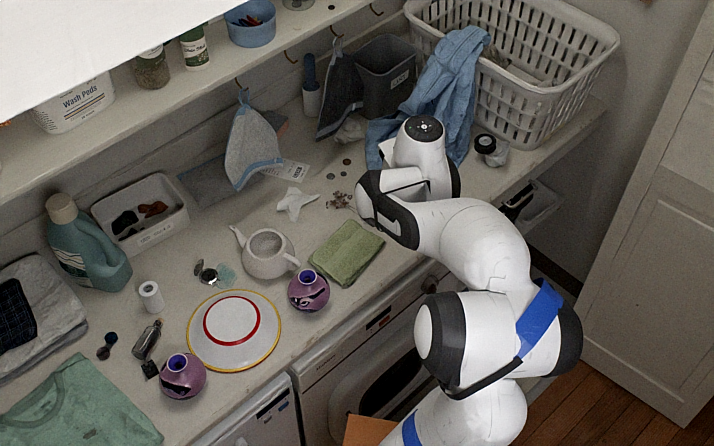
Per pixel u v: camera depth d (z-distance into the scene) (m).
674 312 2.101
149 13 0.424
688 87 1.635
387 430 1.508
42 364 1.583
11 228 1.713
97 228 1.574
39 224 1.740
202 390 1.540
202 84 1.472
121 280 1.678
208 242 1.799
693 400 2.270
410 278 1.790
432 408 0.985
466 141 1.944
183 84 1.473
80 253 1.600
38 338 1.574
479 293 0.895
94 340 1.621
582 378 2.528
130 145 1.824
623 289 2.193
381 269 1.741
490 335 0.853
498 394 0.887
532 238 2.757
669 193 1.852
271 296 1.693
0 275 1.684
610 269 2.189
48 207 1.528
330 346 1.675
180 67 1.509
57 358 1.592
